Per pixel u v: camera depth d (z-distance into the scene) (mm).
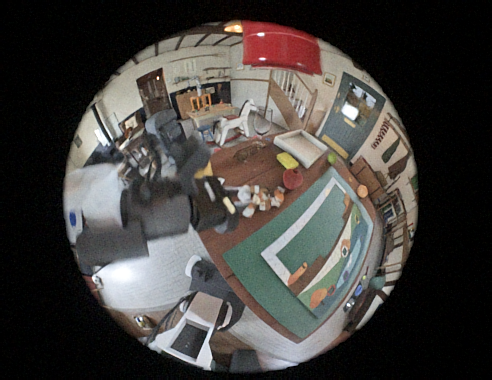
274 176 363
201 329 134
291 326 115
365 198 333
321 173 388
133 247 53
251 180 351
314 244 244
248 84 1862
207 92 2170
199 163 86
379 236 746
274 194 315
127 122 1171
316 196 324
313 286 179
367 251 195
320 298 152
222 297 535
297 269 213
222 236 261
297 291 179
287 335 94
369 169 996
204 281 576
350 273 169
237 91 2342
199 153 78
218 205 154
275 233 264
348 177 398
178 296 592
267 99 1849
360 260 184
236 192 241
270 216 291
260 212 296
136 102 1062
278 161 404
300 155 385
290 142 484
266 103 1961
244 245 249
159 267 715
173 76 1148
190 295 251
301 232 264
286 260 228
